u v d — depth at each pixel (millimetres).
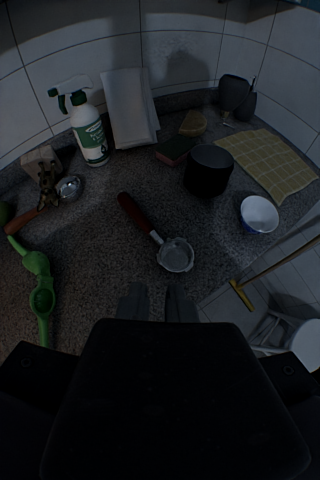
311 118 411
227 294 1192
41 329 254
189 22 281
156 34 293
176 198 405
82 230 369
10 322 277
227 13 264
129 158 455
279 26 241
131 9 197
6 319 278
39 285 268
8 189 413
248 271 1259
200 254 354
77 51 248
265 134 527
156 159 454
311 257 722
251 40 359
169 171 438
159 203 399
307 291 831
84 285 323
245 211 374
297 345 653
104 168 440
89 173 434
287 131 525
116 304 312
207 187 357
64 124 406
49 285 290
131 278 332
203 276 337
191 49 376
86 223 375
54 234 363
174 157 415
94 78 340
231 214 393
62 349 270
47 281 286
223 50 411
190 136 493
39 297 292
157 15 236
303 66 303
